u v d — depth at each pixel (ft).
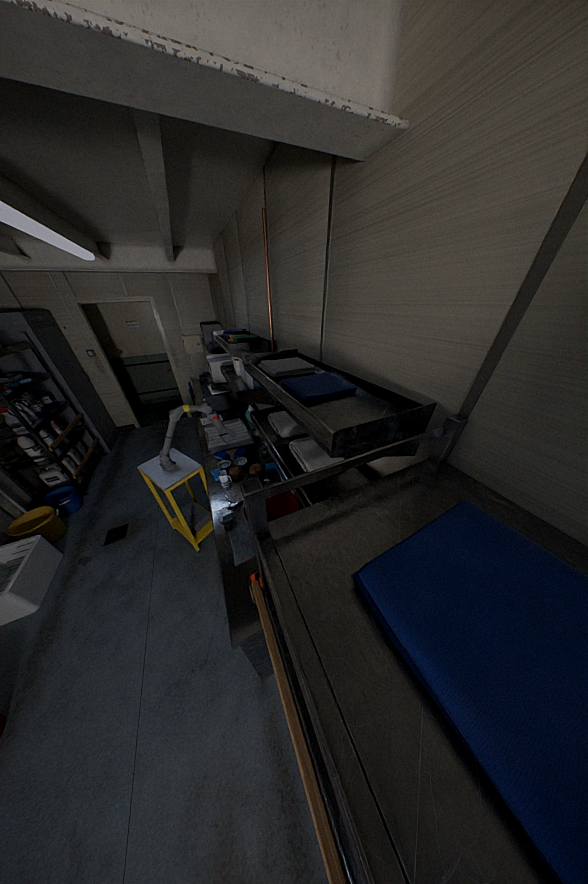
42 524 6.264
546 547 1.091
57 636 4.813
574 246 0.925
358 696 0.700
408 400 1.843
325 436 1.547
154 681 4.202
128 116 2.213
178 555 6.283
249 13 1.041
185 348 11.411
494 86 1.016
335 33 1.176
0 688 4.178
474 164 1.141
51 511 6.898
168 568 5.983
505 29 0.949
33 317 7.804
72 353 9.714
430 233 1.405
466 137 1.144
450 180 1.247
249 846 2.910
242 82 1.044
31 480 7.848
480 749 0.567
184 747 3.571
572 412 1.044
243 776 3.339
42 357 8.012
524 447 1.240
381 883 0.477
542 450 1.174
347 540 1.150
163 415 14.121
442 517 1.161
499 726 0.595
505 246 1.112
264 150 2.779
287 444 3.163
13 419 6.553
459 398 1.491
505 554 1.005
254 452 5.490
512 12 0.922
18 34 0.834
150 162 2.139
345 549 1.110
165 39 0.891
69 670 4.360
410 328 1.690
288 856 2.852
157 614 5.105
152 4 0.936
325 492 2.363
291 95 1.119
